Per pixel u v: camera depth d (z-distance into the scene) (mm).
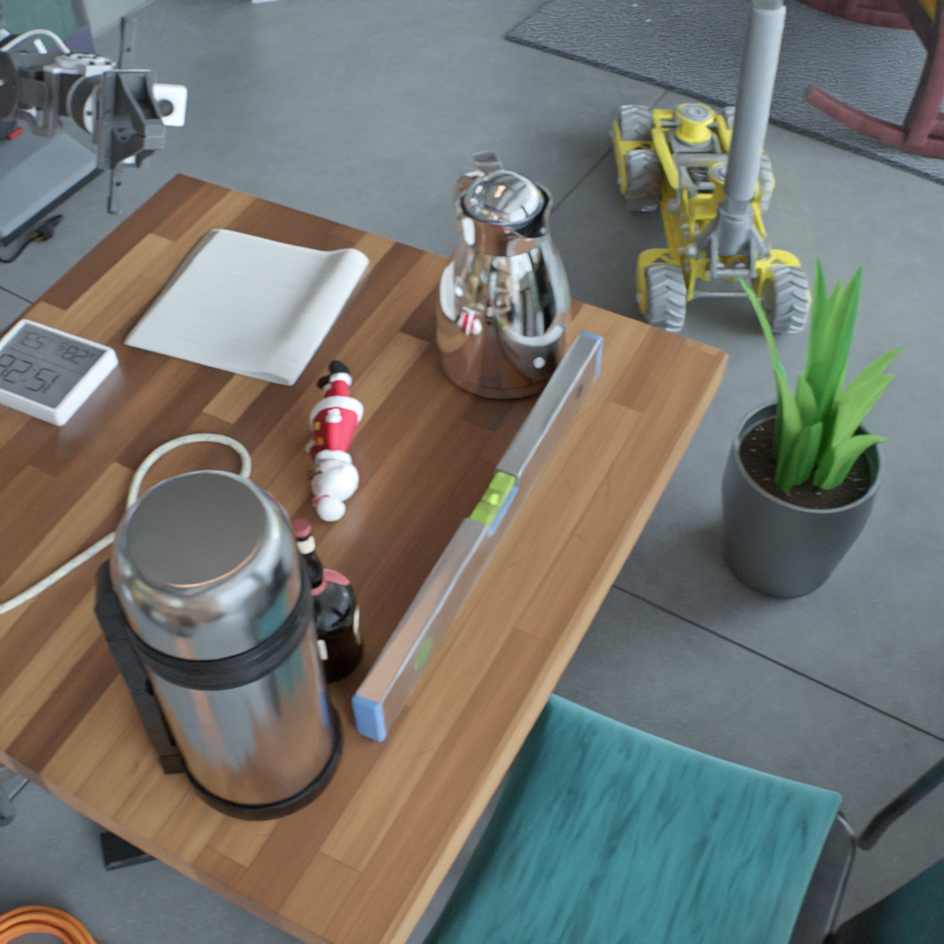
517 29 3116
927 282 2434
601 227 2556
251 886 852
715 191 2233
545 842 1087
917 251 2503
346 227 1363
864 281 2435
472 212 1063
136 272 1320
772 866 1068
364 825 886
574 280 2440
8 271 2502
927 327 2341
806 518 1724
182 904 1586
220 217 1382
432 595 963
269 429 1157
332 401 1094
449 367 1176
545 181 2669
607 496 1095
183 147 2793
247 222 1374
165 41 3148
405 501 1095
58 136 2680
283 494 1103
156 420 1168
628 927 1026
